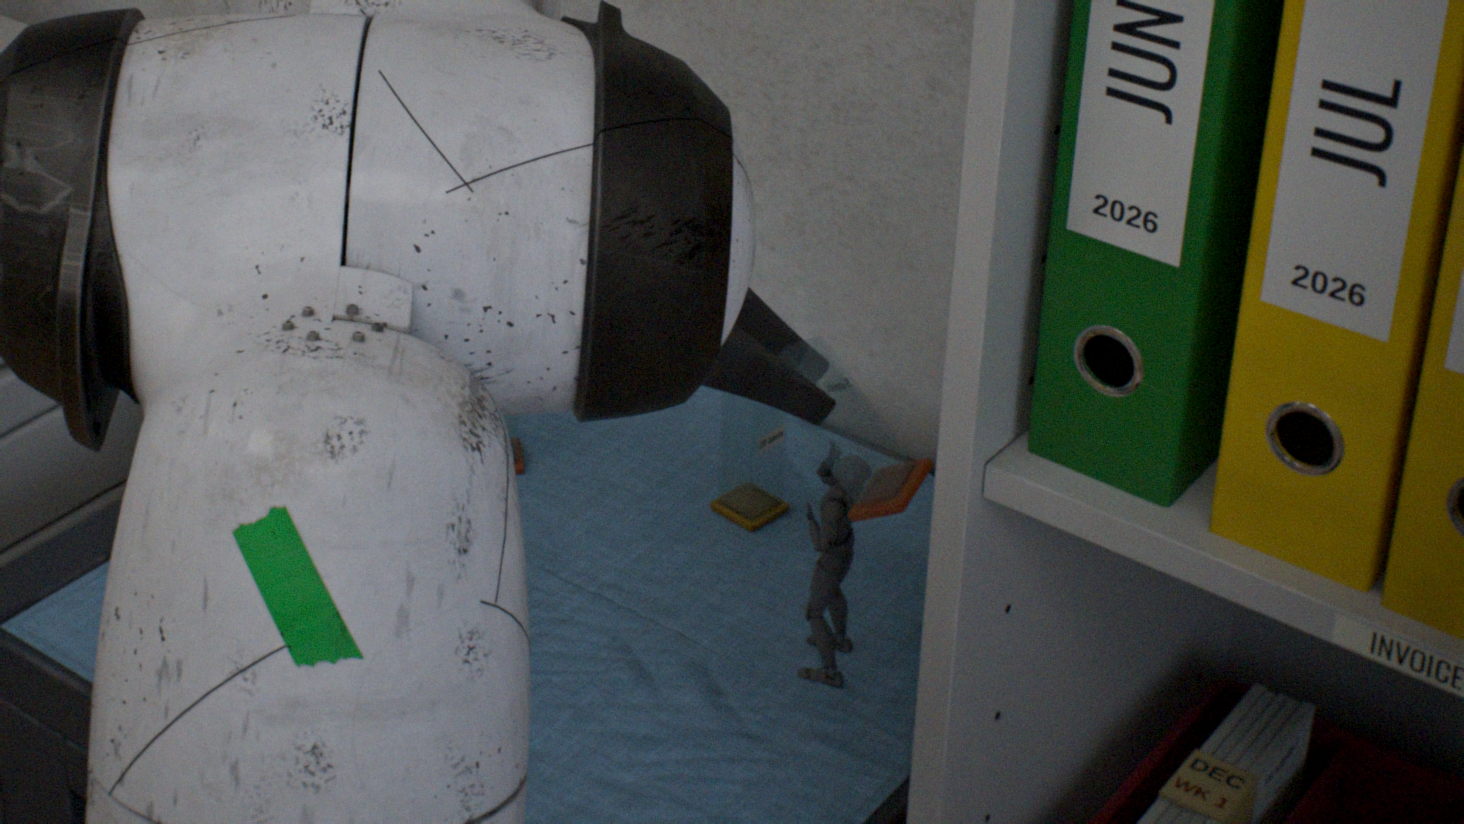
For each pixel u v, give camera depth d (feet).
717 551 5.002
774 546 5.020
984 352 3.595
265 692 1.881
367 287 2.075
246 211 2.087
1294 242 3.307
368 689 1.889
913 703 4.584
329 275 2.079
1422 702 4.656
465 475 1.937
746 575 4.931
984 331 3.575
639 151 2.132
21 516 5.435
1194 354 3.509
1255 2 3.312
